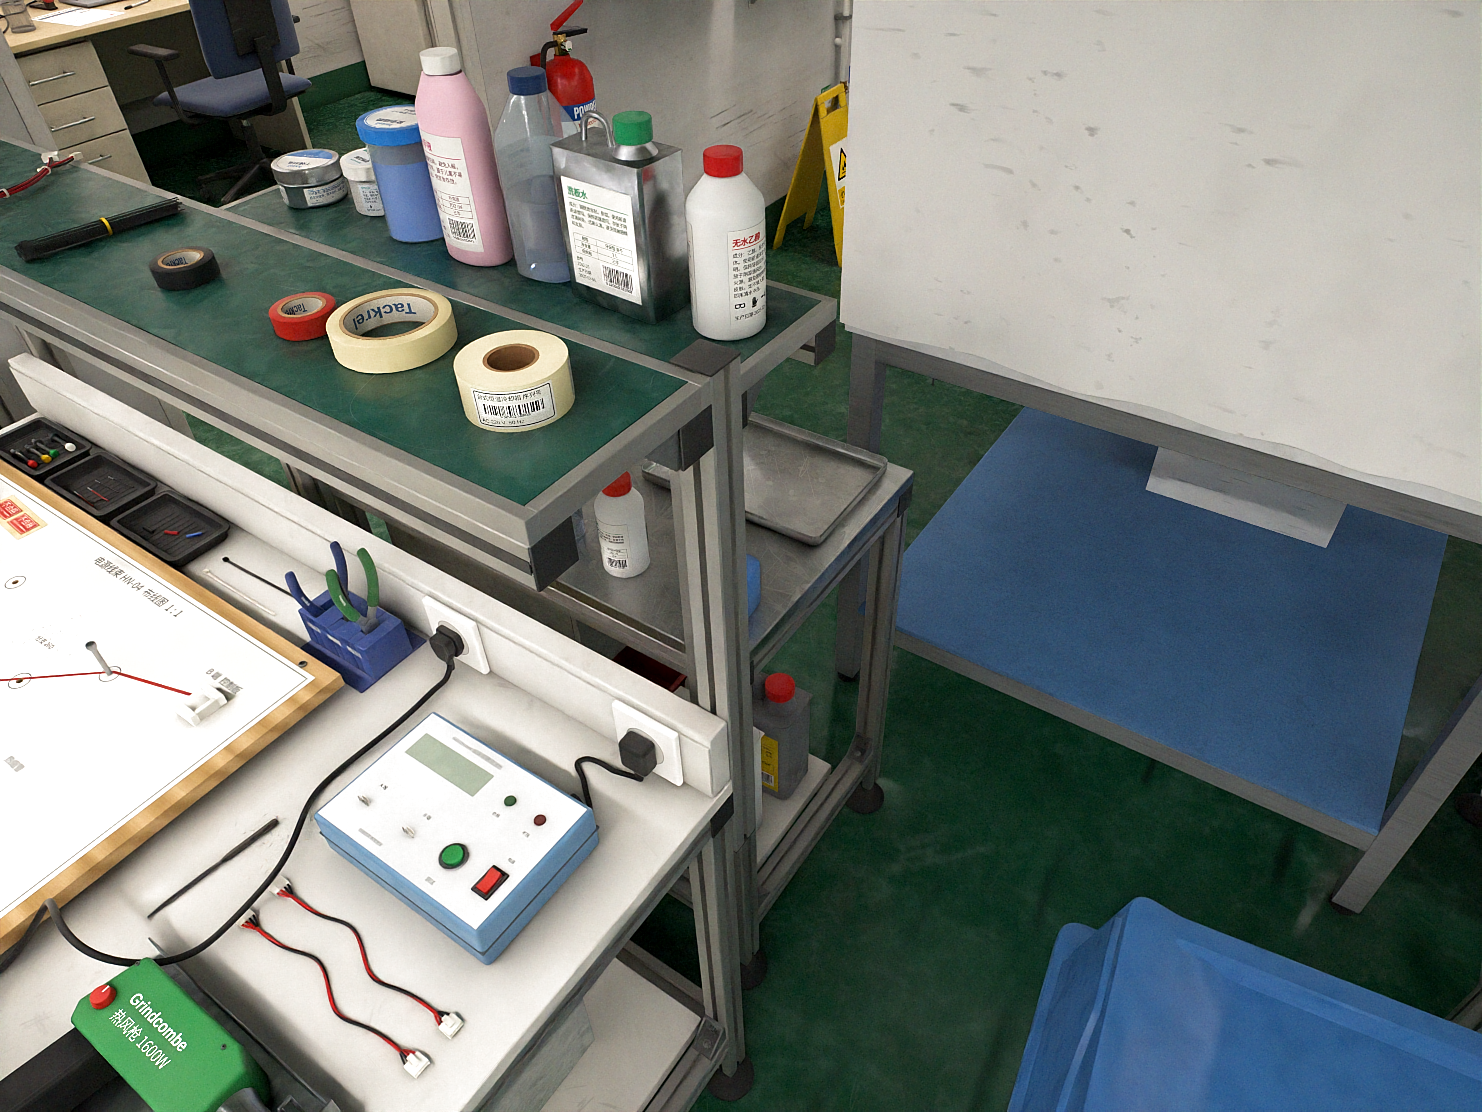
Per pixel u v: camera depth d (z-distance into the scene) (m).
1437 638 2.253
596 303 1.044
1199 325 1.303
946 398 3.047
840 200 3.653
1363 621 1.975
